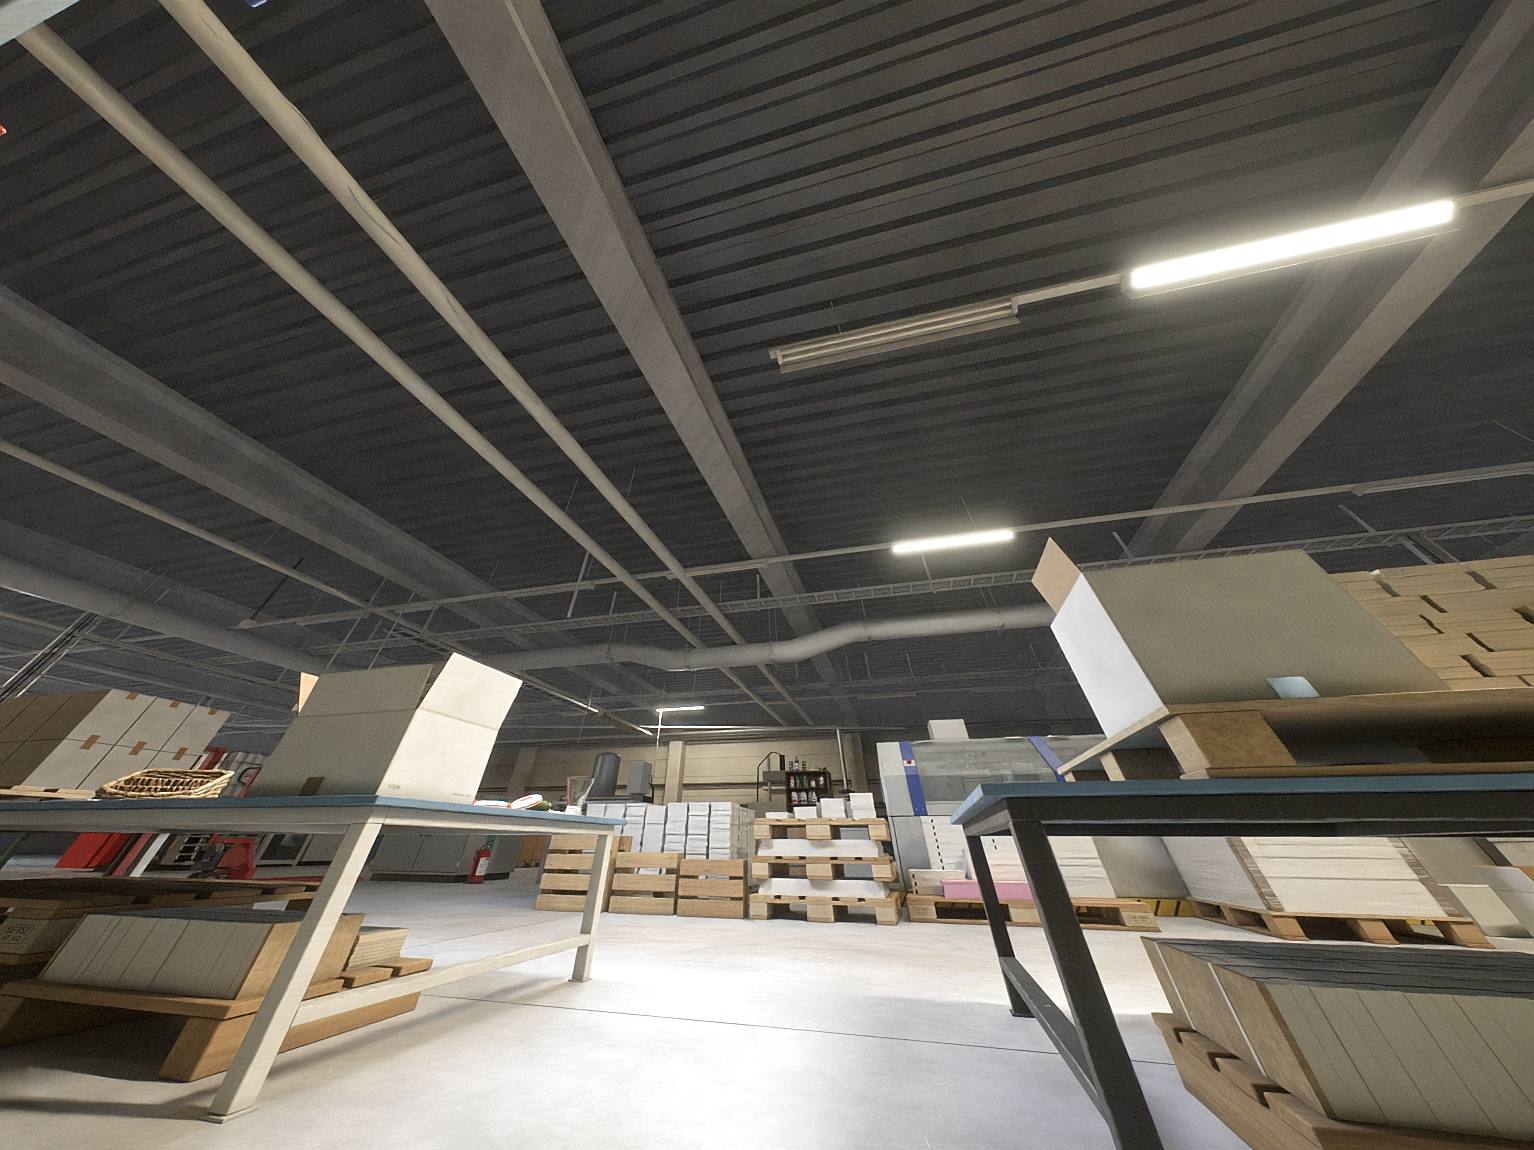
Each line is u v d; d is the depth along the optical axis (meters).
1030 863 0.703
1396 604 1.081
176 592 8.288
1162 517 6.221
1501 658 0.964
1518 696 0.676
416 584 6.997
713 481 4.977
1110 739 1.003
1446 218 2.702
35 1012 1.037
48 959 1.156
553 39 2.617
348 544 6.083
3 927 1.182
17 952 1.129
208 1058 0.883
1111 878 3.410
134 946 1.074
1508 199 2.781
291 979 0.851
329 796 1.052
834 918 2.822
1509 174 2.679
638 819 3.755
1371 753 1.059
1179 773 0.986
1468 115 2.784
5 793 2.096
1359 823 1.240
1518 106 2.593
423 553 7.161
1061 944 0.640
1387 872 2.439
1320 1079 0.583
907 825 3.928
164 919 1.101
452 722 1.307
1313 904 2.432
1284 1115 0.591
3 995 1.043
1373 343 3.572
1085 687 1.127
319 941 0.900
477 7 2.176
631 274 3.185
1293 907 2.442
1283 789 0.666
